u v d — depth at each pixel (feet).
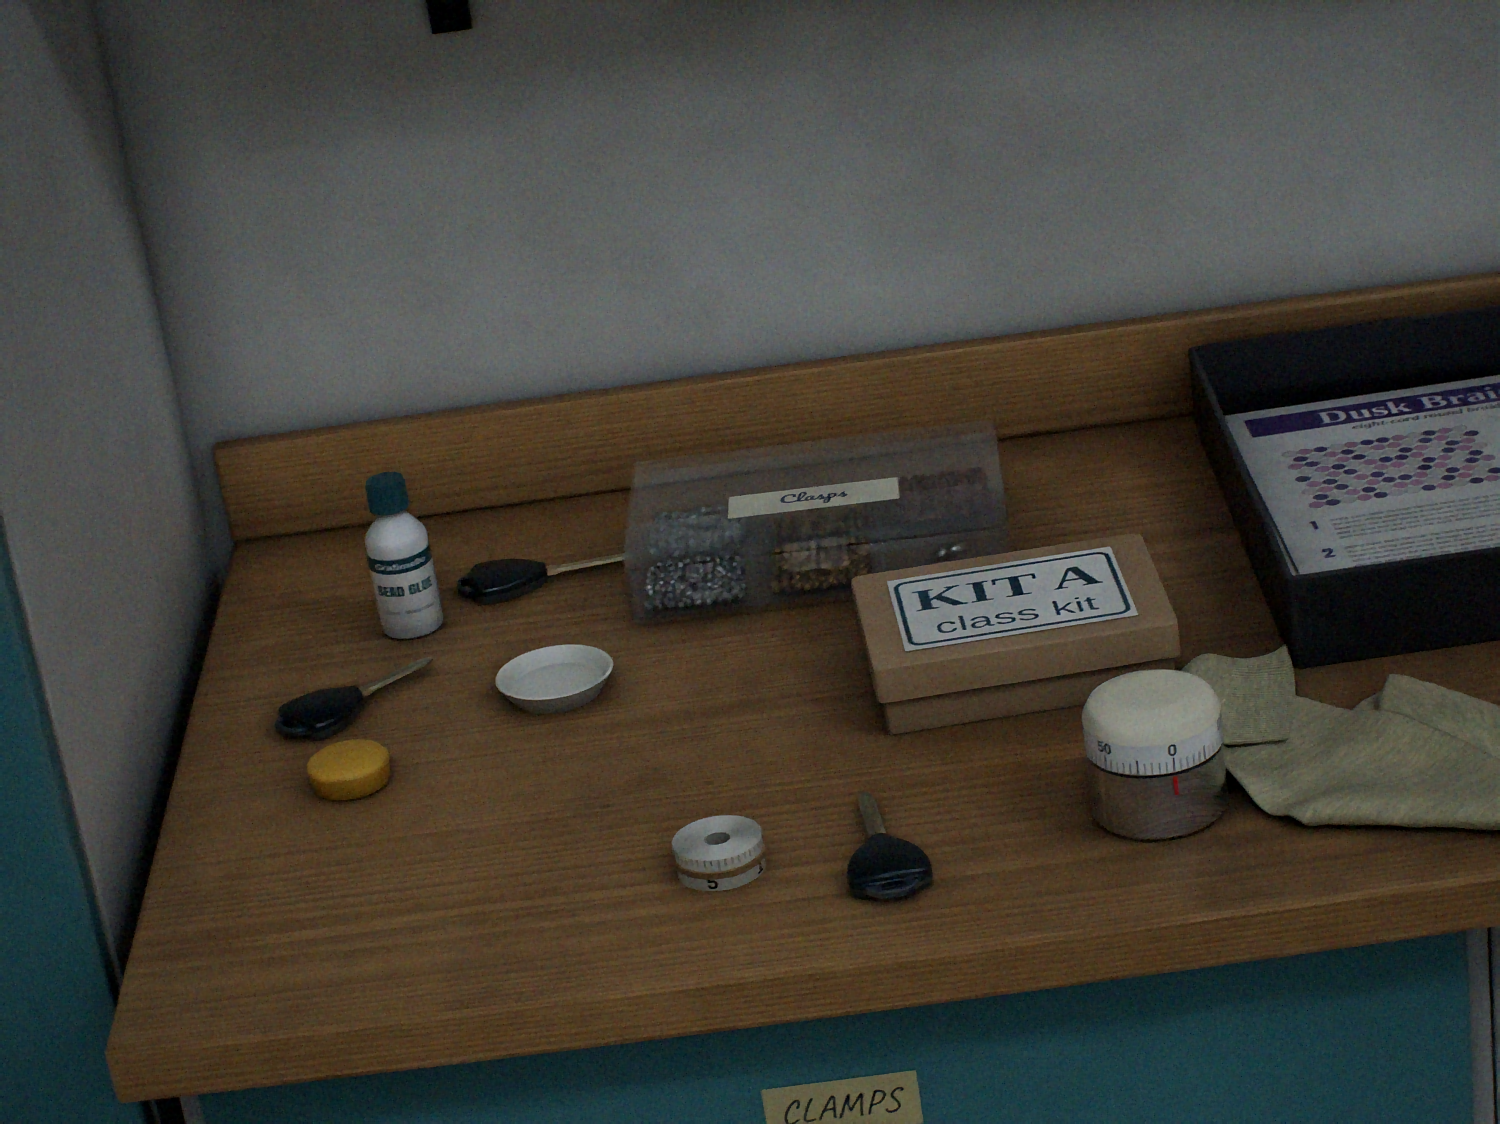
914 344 6.523
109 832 5.463
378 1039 4.996
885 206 6.406
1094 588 5.648
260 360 6.494
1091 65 6.303
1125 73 6.311
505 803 5.523
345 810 5.571
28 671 5.111
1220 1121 5.237
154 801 5.829
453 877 5.330
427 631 6.110
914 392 6.507
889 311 6.493
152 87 6.262
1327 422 6.335
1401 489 6.036
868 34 6.266
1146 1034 5.165
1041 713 5.560
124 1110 5.437
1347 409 6.376
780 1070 5.171
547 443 6.527
